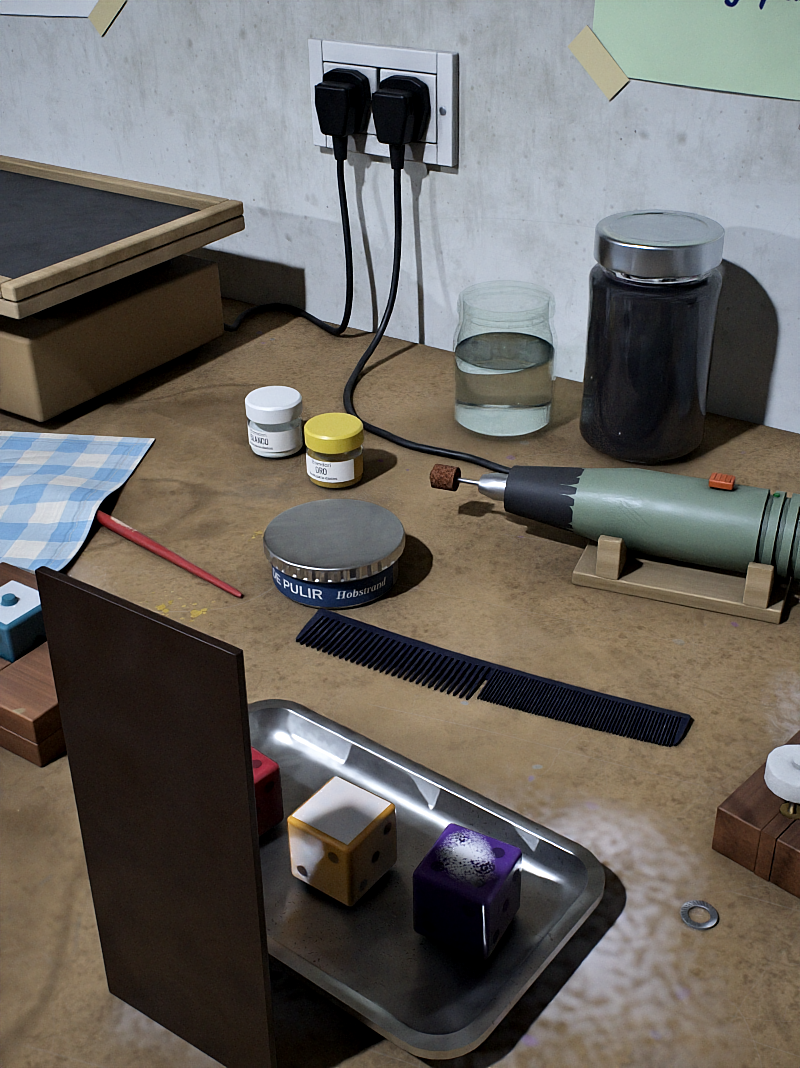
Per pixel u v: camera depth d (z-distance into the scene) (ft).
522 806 1.688
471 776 1.740
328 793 1.551
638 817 1.667
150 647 1.098
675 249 2.264
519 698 1.882
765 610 2.036
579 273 2.780
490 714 1.855
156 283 2.859
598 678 1.926
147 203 3.012
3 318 2.682
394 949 1.476
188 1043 1.380
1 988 1.447
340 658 1.980
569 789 1.715
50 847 1.637
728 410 2.723
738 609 2.054
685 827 1.650
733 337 2.643
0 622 1.831
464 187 2.849
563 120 2.643
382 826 1.520
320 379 2.914
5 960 1.482
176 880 1.244
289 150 3.080
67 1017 1.412
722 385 2.705
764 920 1.515
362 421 2.681
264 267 3.293
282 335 3.151
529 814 1.675
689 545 2.080
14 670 1.824
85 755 1.240
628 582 2.109
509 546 2.263
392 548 2.090
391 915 1.521
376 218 3.023
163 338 2.902
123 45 3.232
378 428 2.649
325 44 2.858
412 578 2.177
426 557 2.235
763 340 2.609
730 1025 1.389
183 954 1.300
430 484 2.468
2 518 2.365
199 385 2.895
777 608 2.034
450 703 1.879
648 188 2.604
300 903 1.539
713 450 2.574
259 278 3.320
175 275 2.904
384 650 1.985
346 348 3.072
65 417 2.757
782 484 2.445
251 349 3.075
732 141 2.466
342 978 1.442
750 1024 1.390
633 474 2.128
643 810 1.678
